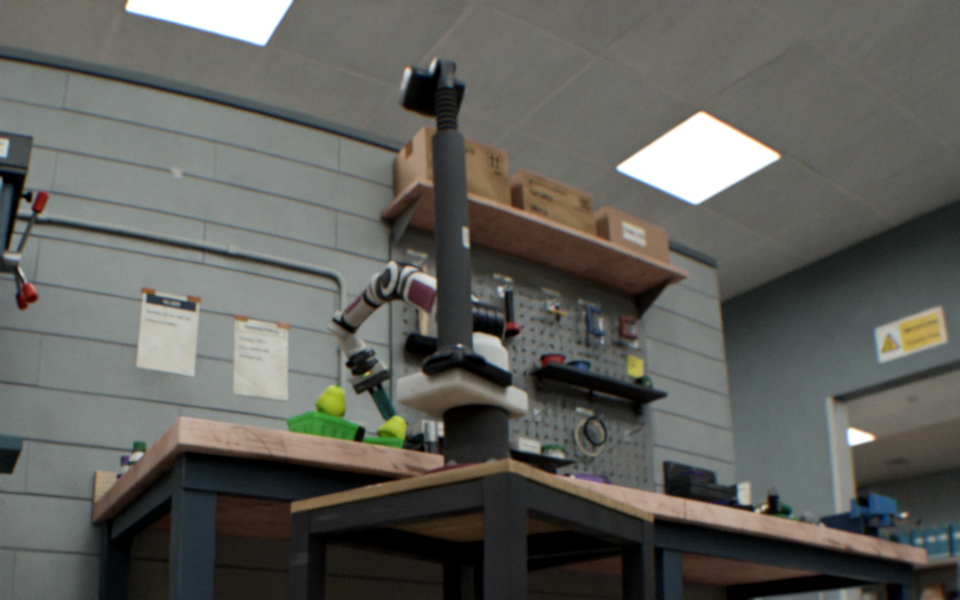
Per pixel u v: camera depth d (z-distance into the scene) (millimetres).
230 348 2195
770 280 4756
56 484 1994
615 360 2710
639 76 3120
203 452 1379
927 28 2492
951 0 2318
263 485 1419
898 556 2115
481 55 3109
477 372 1203
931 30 2496
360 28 2997
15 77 2019
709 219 4181
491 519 1028
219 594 2130
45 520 1978
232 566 2153
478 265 2520
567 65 3116
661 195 4011
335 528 1230
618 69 3099
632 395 2658
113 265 2089
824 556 2014
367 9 2887
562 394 2601
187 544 1366
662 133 3490
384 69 3244
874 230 4009
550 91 3297
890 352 4008
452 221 1212
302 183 2323
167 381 2122
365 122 3618
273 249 2268
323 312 2312
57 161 2049
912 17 2459
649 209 4159
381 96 3429
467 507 1058
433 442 2075
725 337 5112
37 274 2011
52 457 1995
